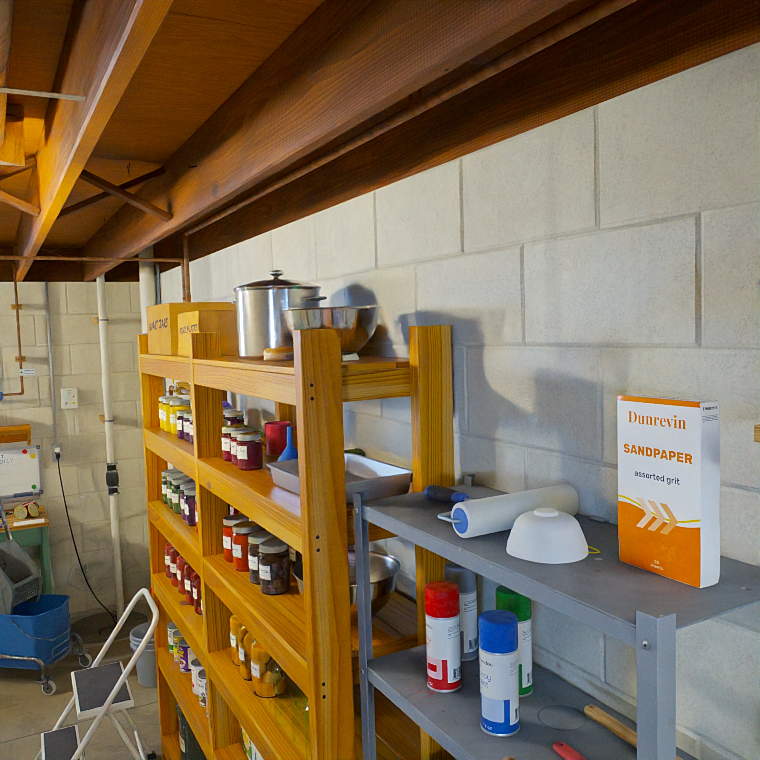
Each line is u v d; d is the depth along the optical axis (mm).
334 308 1607
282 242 2524
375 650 1591
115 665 3040
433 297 1693
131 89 1759
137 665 3798
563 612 923
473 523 1151
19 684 3858
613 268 1203
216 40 1481
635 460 999
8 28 1038
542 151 1337
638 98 1136
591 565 1023
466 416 1610
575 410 1303
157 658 3069
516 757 1125
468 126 1731
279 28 1433
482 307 1529
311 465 1455
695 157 1052
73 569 4819
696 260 1063
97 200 2393
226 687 2101
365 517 1409
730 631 1049
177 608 2652
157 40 1470
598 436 1259
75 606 4836
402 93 1130
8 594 3792
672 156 1087
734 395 1021
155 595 3052
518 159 1398
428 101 1488
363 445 2064
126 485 4958
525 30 1481
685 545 935
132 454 4968
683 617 834
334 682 1502
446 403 1604
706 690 1092
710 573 926
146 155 2414
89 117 1205
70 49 1353
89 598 4870
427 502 1420
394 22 1100
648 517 985
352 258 2052
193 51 1535
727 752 1070
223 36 1462
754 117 968
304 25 1395
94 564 4881
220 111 1904
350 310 1619
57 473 4745
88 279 4599
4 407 4579
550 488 1255
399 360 1632
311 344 1443
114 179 2768
